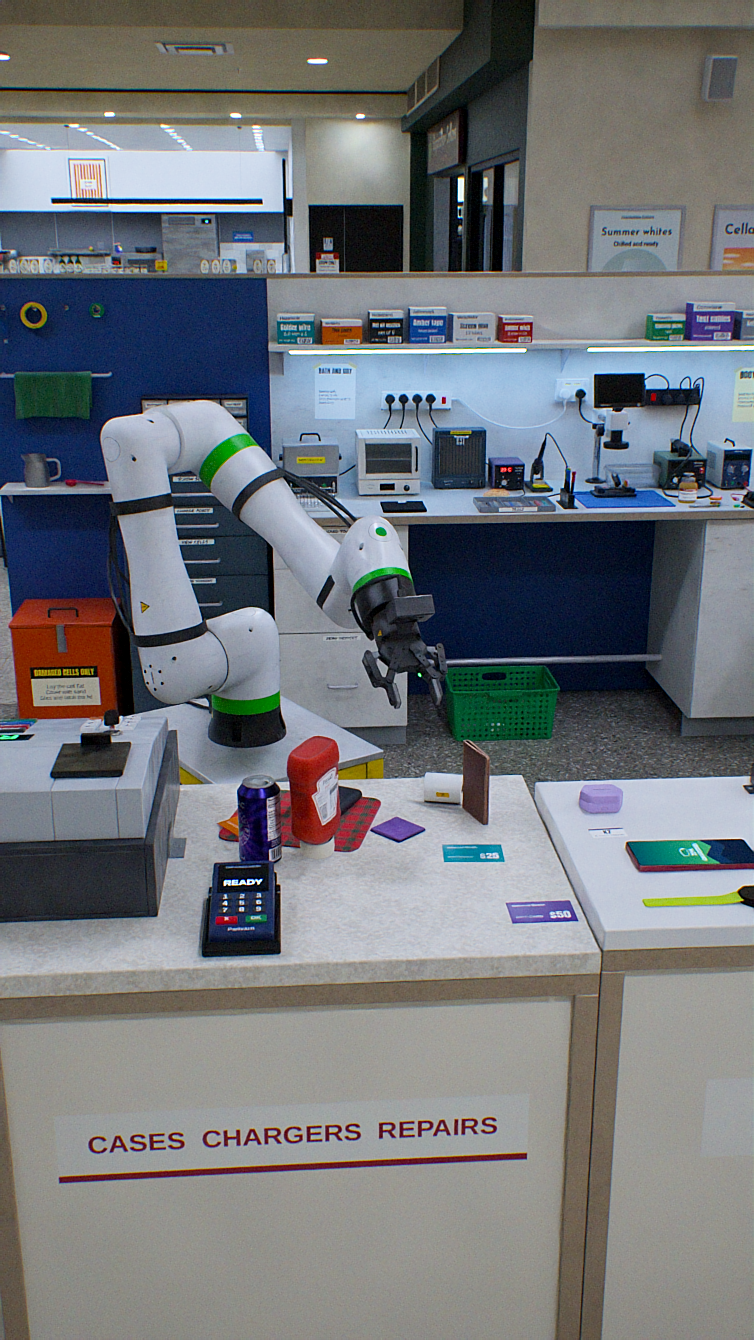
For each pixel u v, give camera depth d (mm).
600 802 1886
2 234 19791
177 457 2335
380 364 4772
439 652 2127
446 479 4761
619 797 1888
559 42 8424
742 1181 1728
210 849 1852
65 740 1785
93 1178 1654
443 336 4625
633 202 8769
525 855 1832
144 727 1885
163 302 4652
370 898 1715
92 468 4822
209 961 1567
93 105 13555
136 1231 1685
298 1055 1618
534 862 1812
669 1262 1763
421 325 4610
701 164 8723
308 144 14494
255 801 1758
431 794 1984
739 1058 1666
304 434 4634
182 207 19492
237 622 2452
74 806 1628
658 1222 1740
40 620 4658
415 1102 1652
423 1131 1667
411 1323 1765
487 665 5180
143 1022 1587
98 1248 1689
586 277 4725
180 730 2598
